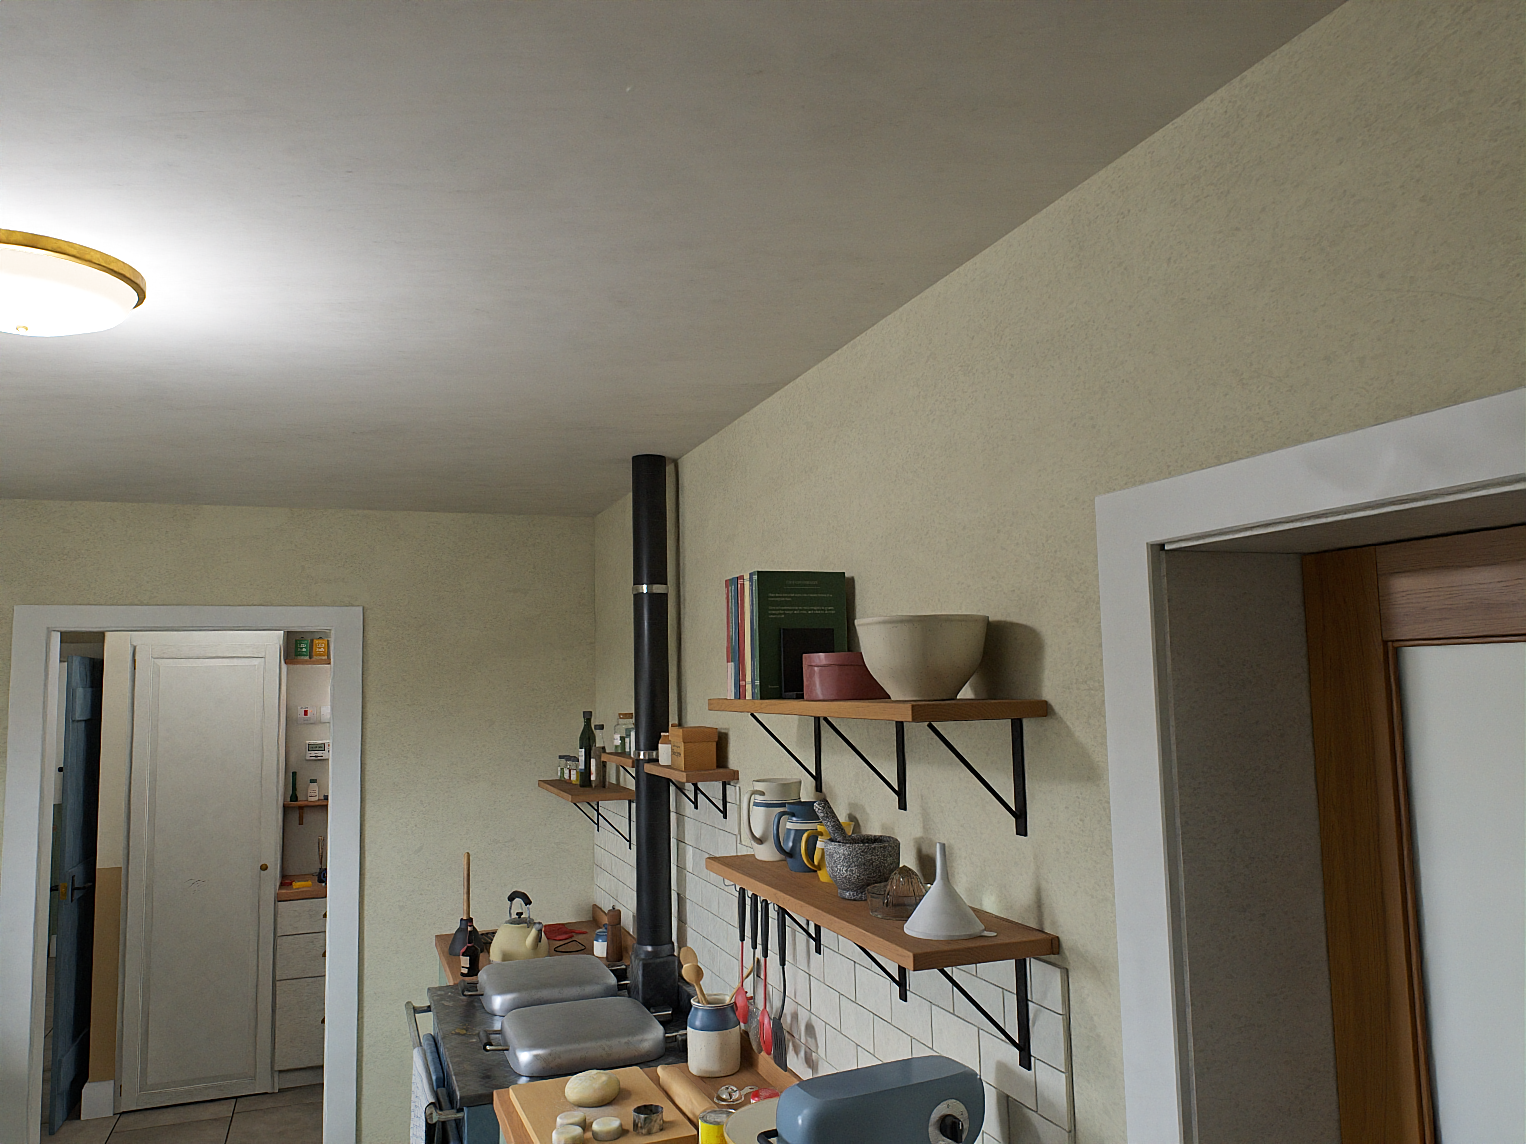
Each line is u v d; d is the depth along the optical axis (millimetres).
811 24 1165
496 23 1152
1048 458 1620
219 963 5103
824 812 1929
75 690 4863
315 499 4001
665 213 1627
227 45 1181
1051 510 1612
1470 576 1239
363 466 3427
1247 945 1372
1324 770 1419
